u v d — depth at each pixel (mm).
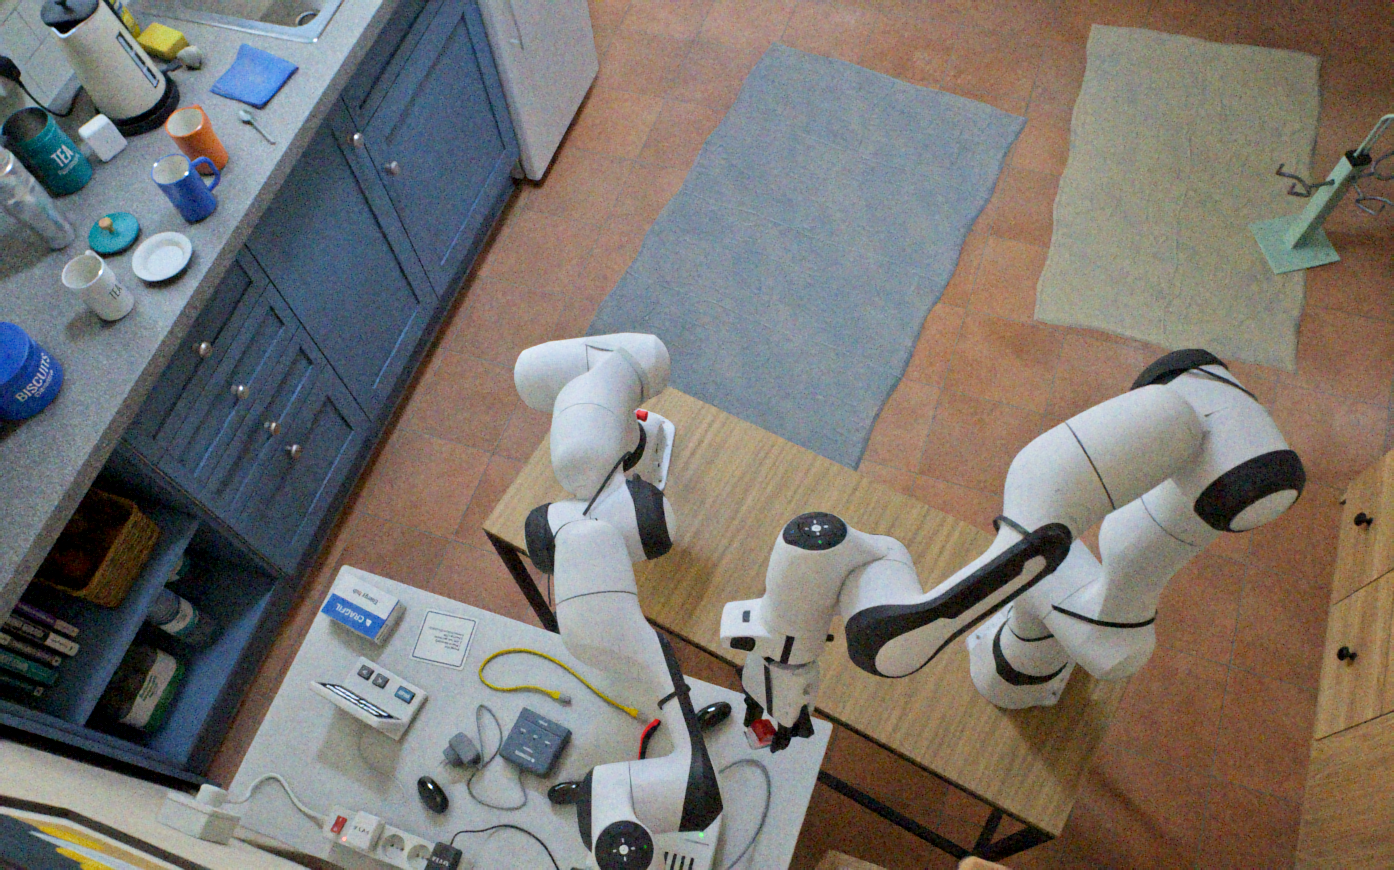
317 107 1869
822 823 2158
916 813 2148
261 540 2181
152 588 1940
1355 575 2098
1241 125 2784
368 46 1957
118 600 1912
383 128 2146
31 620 1890
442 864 1368
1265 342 2509
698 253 2784
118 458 1780
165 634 2294
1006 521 907
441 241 2542
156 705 2158
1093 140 2812
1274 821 2071
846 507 1678
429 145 2351
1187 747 2146
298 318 2069
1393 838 1678
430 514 2543
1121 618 1140
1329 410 2421
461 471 2584
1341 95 2794
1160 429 859
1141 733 2167
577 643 1114
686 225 2827
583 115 3035
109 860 738
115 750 1925
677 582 1654
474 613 1589
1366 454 2368
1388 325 2497
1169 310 2572
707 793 1076
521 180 2955
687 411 1779
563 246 2841
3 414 1617
